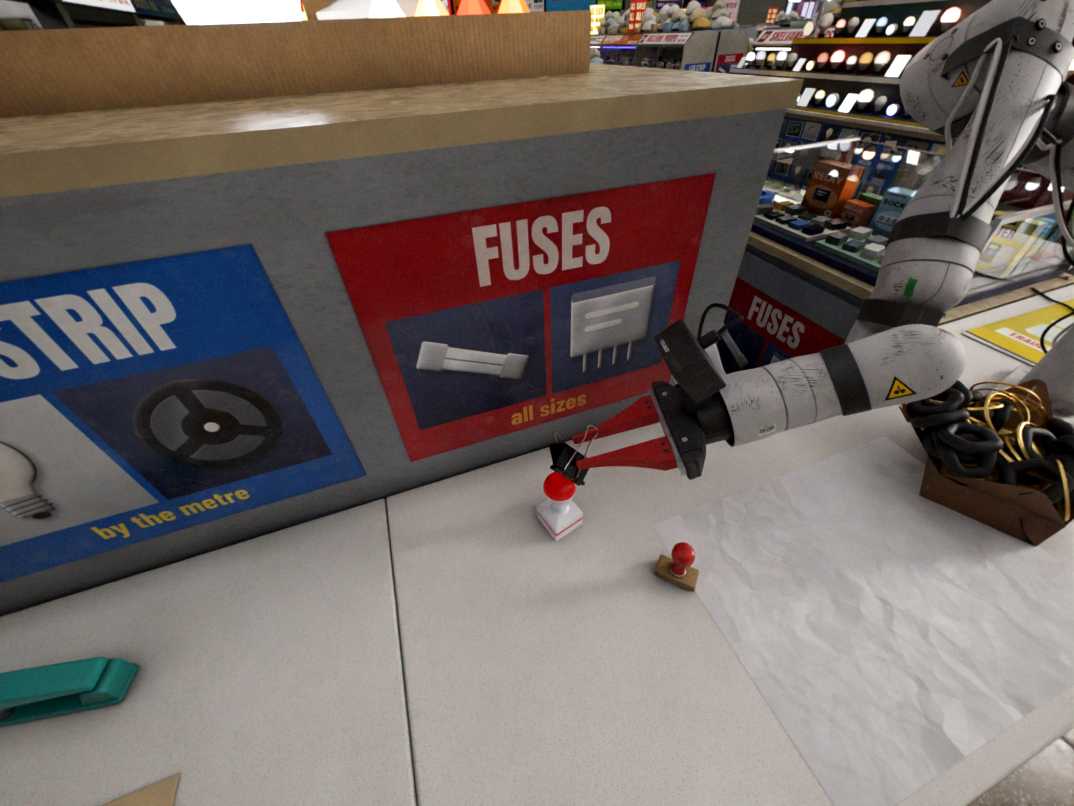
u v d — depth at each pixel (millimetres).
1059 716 382
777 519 544
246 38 481
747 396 402
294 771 373
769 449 634
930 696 397
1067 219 535
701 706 398
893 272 401
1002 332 832
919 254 385
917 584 475
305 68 514
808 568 494
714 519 547
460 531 548
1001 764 359
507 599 480
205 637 461
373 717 401
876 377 375
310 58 510
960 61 386
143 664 443
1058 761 1046
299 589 498
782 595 472
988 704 390
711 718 391
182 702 416
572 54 604
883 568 490
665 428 443
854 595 469
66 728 403
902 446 629
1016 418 578
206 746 389
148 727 402
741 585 482
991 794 1006
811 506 557
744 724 386
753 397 400
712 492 580
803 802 346
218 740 392
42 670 398
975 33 380
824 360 396
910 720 384
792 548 513
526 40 575
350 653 444
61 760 385
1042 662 414
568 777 363
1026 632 434
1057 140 417
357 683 423
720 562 503
